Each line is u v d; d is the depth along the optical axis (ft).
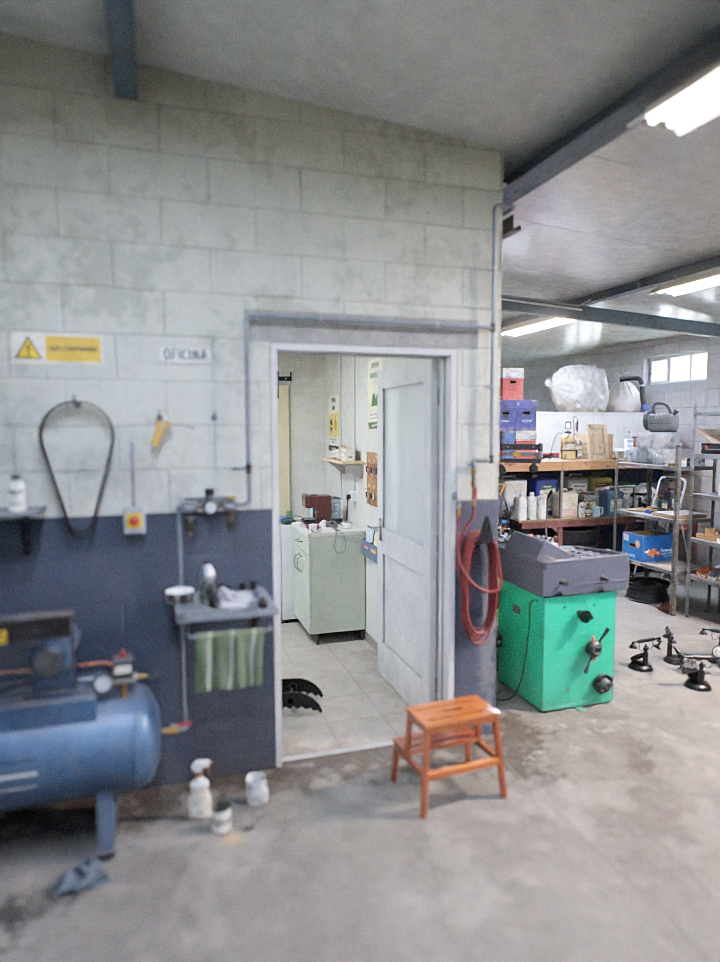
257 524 10.297
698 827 9.100
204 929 7.278
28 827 9.134
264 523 10.329
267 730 10.614
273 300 10.094
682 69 7.776
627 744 11.468
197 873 8.188
